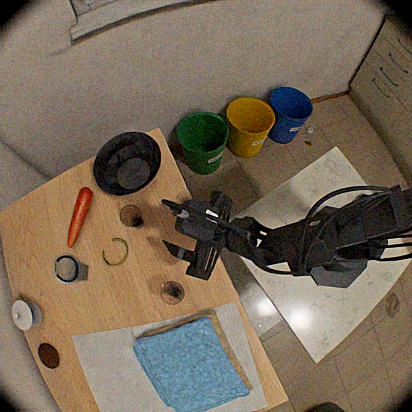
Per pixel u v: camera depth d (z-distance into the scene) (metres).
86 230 0.571
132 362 0.479
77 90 0.759
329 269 0.522
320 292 0.531
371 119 1.504
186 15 0.658
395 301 1.167
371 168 1.434
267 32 0.851
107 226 0.574
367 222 0.247
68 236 0.542
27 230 0.572
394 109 1.183
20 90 0.598
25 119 0.723
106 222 0.577
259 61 1.027
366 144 1.491
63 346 0.483
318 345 0.492
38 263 0.545
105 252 0.556
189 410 0.428
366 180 1.407
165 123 1.212
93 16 0.517
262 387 0.458
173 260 0.551
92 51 0.638
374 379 1.018
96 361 0.475
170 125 1.246
